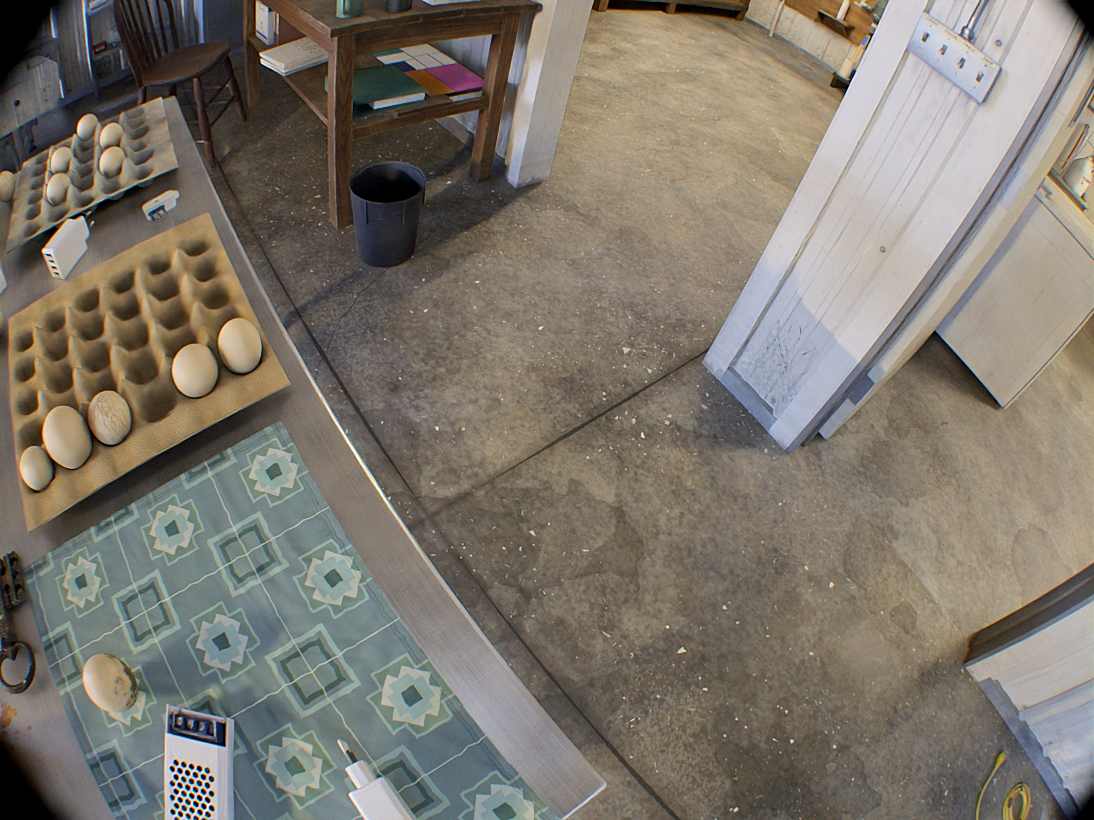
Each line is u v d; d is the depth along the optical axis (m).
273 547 0.417
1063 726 1.104
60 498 0.358
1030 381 1.962
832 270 1.362
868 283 1.279
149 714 0.312
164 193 0.594
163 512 0.405
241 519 0.423
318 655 0.380
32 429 0.388
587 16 1.687
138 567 0.373
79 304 0.474
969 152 0.908
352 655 0.387
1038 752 1.183
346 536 0.438
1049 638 1.107
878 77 0.988
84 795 0.249
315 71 1.779
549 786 0.362
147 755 0.293
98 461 0.388
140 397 0.433
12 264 0.499
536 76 1.809
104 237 0.557
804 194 1.300
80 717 0.286
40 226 0.531
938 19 0.810
